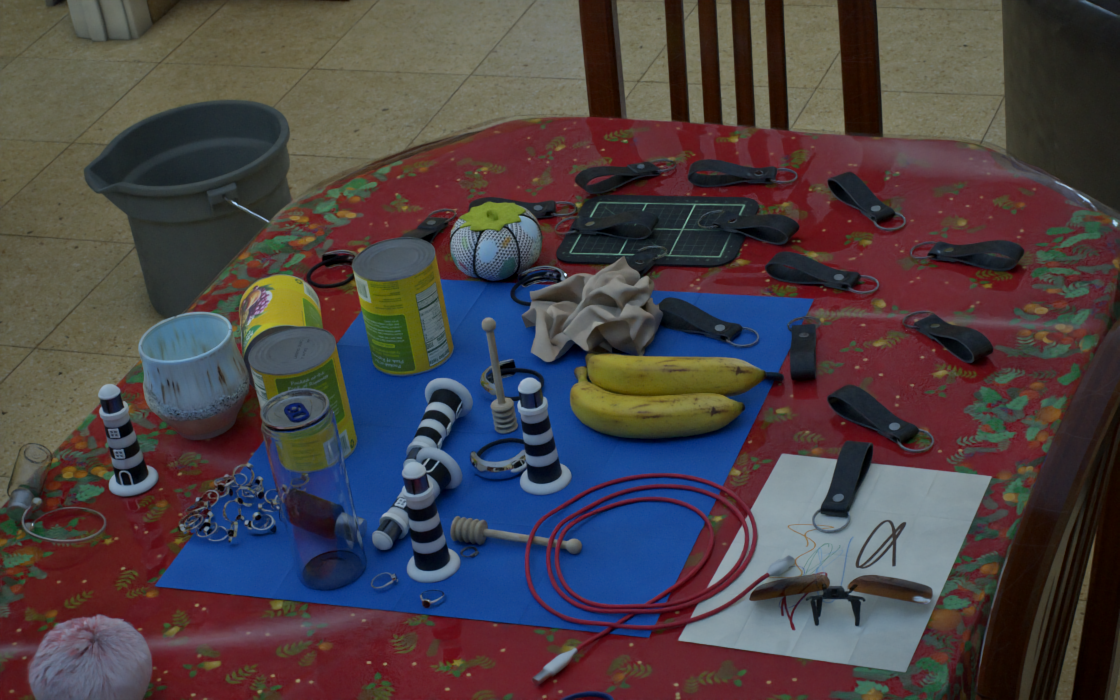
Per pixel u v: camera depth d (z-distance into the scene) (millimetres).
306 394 2002
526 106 4520
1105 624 1957
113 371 3928
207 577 2079
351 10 5005
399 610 2002
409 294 2262
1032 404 2121
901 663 1857
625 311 2259
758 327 2288
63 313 4111
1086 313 2226
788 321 2290
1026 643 1631
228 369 2231
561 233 2484
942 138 4189
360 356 2346
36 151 4656
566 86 4566
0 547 2160
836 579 1954
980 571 1938
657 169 2564
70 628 1917
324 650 1974
